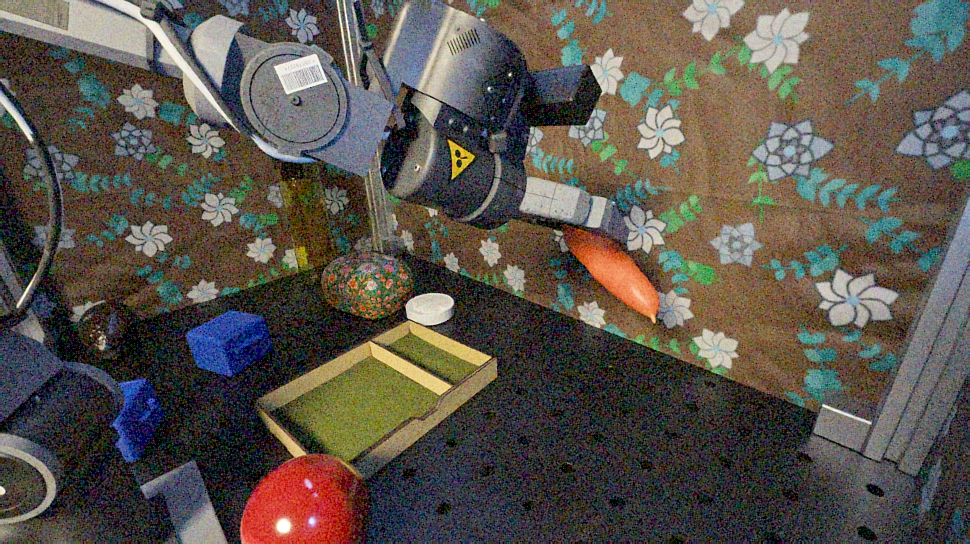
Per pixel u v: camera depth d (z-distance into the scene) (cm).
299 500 26.8
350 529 27.6
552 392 48.0
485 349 56.8
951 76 29.4
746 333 45.8
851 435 38.0
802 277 40.3
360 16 20.2
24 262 57.3
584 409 45.1
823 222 37.7
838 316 39.1
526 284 69.0
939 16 28.9
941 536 24.8
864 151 34.2
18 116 20.3
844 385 40.4
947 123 30.3
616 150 50.2
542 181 28.9
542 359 54.0
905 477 35.2
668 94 44.0
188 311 71.3
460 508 34.8
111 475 27.9
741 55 38.3
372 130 22.7
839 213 36.7
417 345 57.5
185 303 72.8
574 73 26.5
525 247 66.5
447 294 73.2
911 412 34.7
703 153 43.3
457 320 64.5
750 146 40.1
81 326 56.5
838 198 36.4
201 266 73.1
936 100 30.3
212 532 32.6
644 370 50.9
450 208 27.2
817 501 33.7
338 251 90.9
